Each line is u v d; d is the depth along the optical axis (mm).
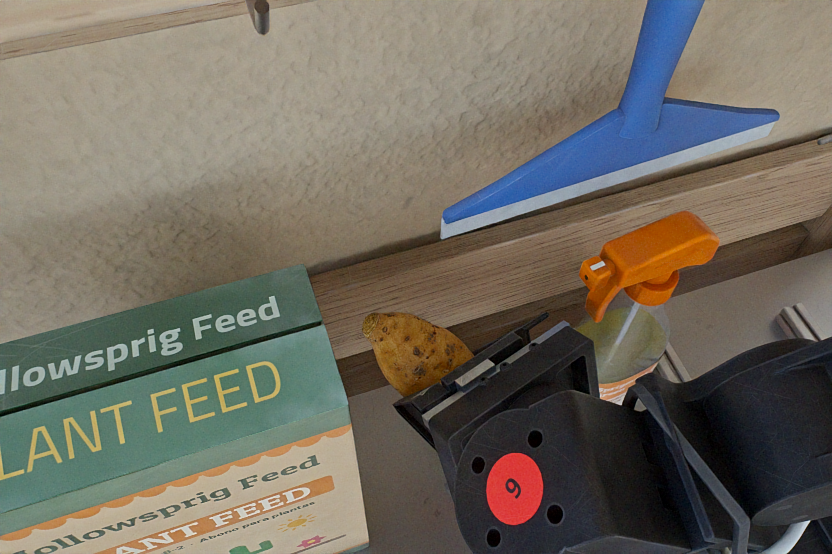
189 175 441
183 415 316
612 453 262
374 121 458
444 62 439
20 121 373
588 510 241
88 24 94
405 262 555
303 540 467
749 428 272
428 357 453
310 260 552
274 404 322
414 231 568
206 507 365
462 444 379
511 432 273
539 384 373
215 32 370
